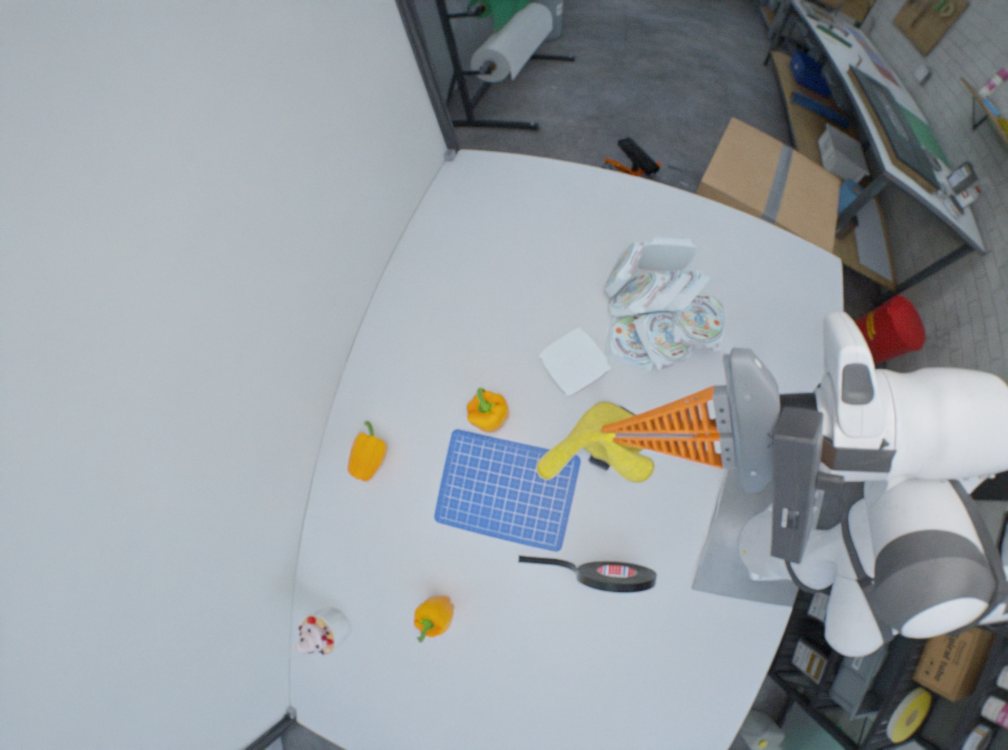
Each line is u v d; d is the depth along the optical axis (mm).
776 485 193
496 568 739
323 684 705
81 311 140
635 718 701
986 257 783
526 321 788
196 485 408
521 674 715
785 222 1054
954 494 168
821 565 481
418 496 754
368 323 792
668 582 734
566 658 719
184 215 246
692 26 1994
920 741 636
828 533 473
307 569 736
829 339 196
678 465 757
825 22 980
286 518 679
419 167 747
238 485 515
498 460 758
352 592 732
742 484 309
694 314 719
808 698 1453
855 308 1663
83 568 167
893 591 168
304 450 707
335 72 340
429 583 735
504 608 730
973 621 127
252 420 526
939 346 1189
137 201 161
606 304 792
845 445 197
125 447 253
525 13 1271
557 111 1800
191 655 368
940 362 1184
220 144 238
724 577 721
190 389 366
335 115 411
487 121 1749
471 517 747
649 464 435
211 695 399
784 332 786
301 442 690
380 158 597
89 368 173
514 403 771
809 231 1052
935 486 181
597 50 1899
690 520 746
